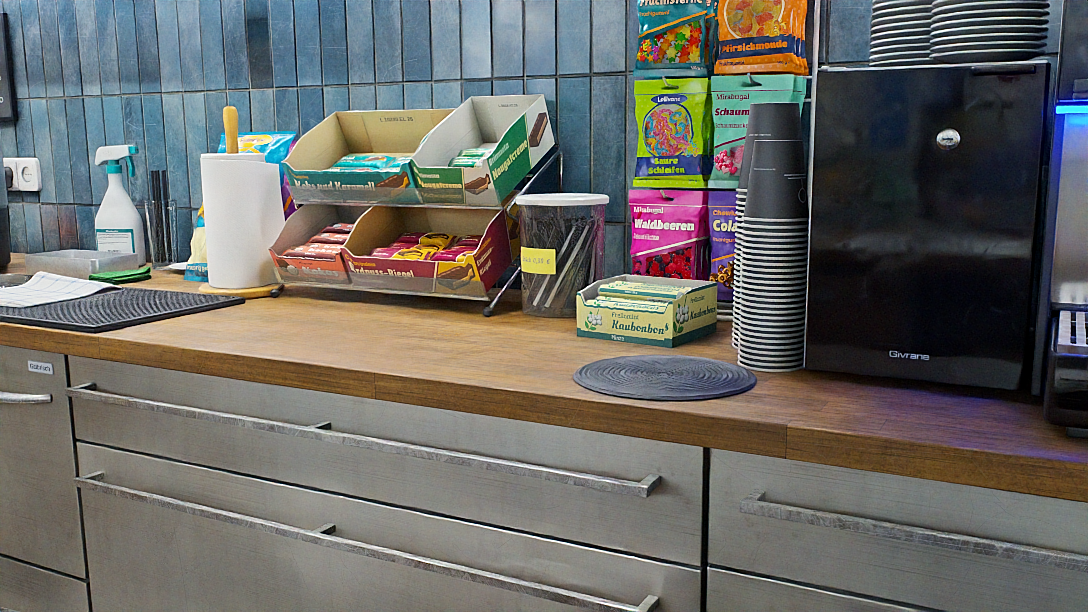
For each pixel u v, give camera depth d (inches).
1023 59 40.24
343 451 48.71
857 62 57.82
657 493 40.78
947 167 39.77
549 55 67.08
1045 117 38.87
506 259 62.47
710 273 58.97
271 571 52.55
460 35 70.25
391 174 63.56
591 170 67.10
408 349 50.82
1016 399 40.14
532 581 44.52
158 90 85.37
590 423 40.86
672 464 40.24
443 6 70.43
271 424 48.48
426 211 67.99
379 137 71.46
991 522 34.68
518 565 44.75
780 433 37.02
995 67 37.82
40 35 91.59
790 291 44.66
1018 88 38.10
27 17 91.97
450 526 46.26
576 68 66.28
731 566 39.72
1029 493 33.20
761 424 37.32
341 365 47.28
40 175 94.69
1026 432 35.63
